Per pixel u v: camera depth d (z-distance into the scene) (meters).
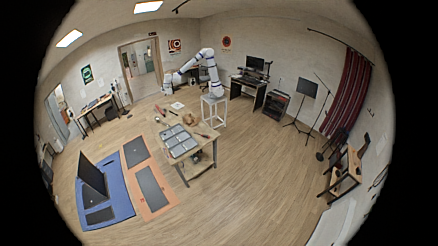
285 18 1.513
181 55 3.842
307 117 2.243
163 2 1.353
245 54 2.907
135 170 1.529
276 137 2.143
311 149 1.784
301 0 0.708
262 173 1.553
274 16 1.641
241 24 2.442
